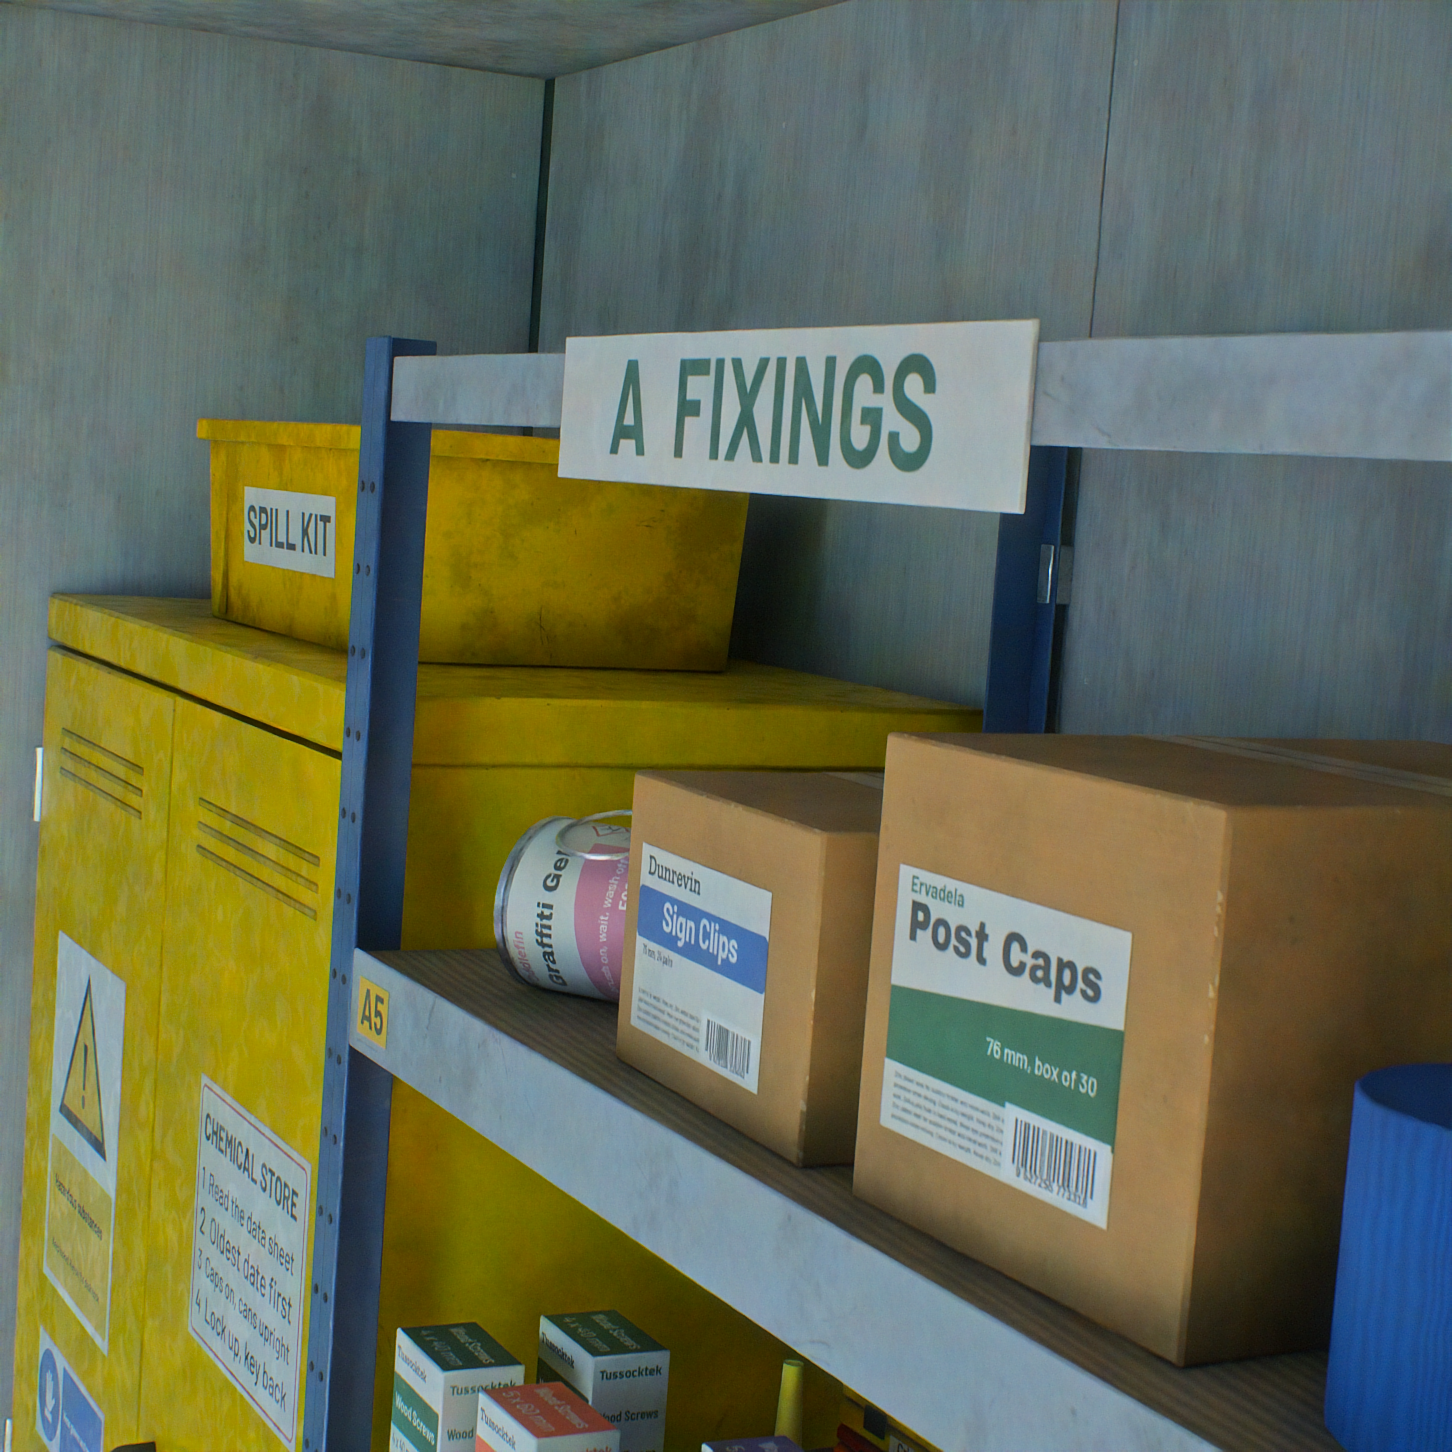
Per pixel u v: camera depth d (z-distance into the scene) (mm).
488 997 1464
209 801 1943
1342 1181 938
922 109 1966
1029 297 1833
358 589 1575
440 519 1880
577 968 1439
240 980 1866
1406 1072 886
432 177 2565
